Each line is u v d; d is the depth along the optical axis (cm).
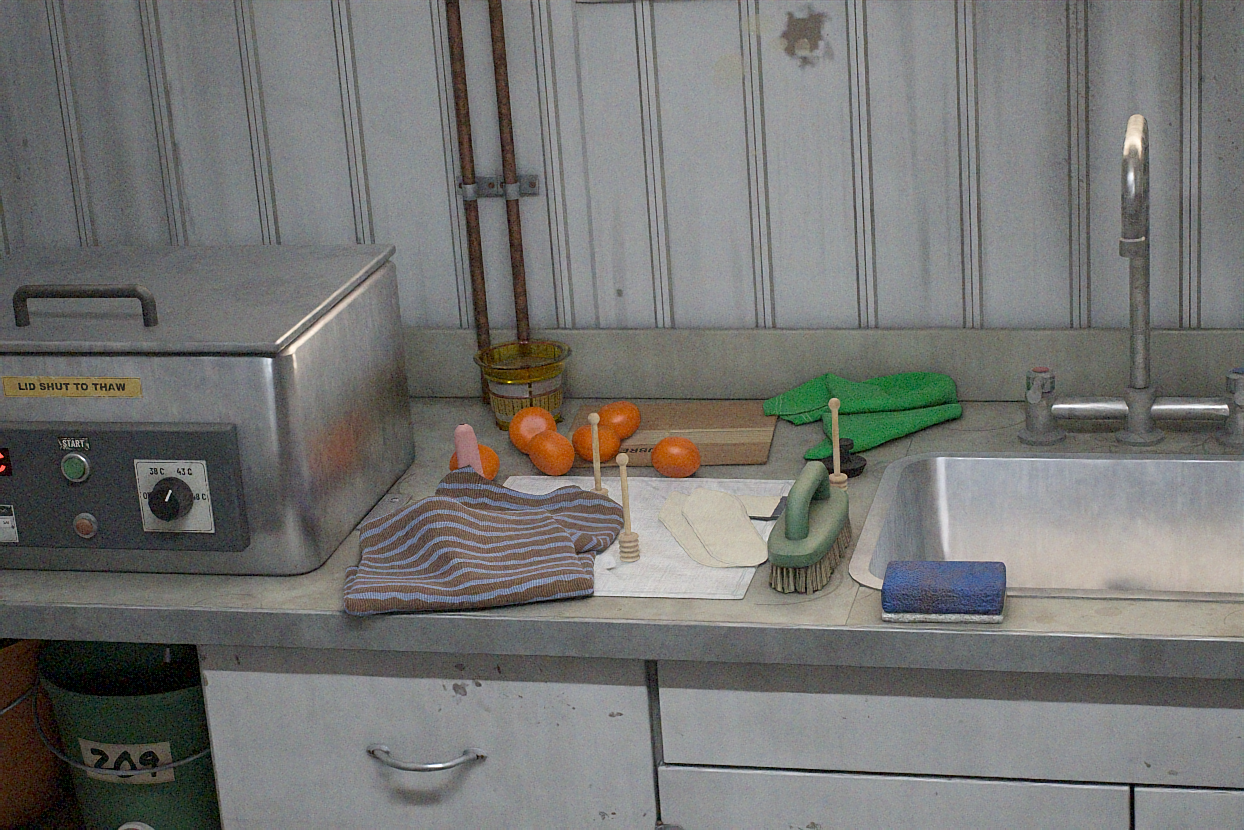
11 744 281.1
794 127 276.5
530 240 288.3
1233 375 258.4
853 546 240.9
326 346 246.0
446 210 289.5
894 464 261.4
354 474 254.3
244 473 240.7
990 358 277.7
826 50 272.7
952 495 263.3
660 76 278.1
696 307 286.3
